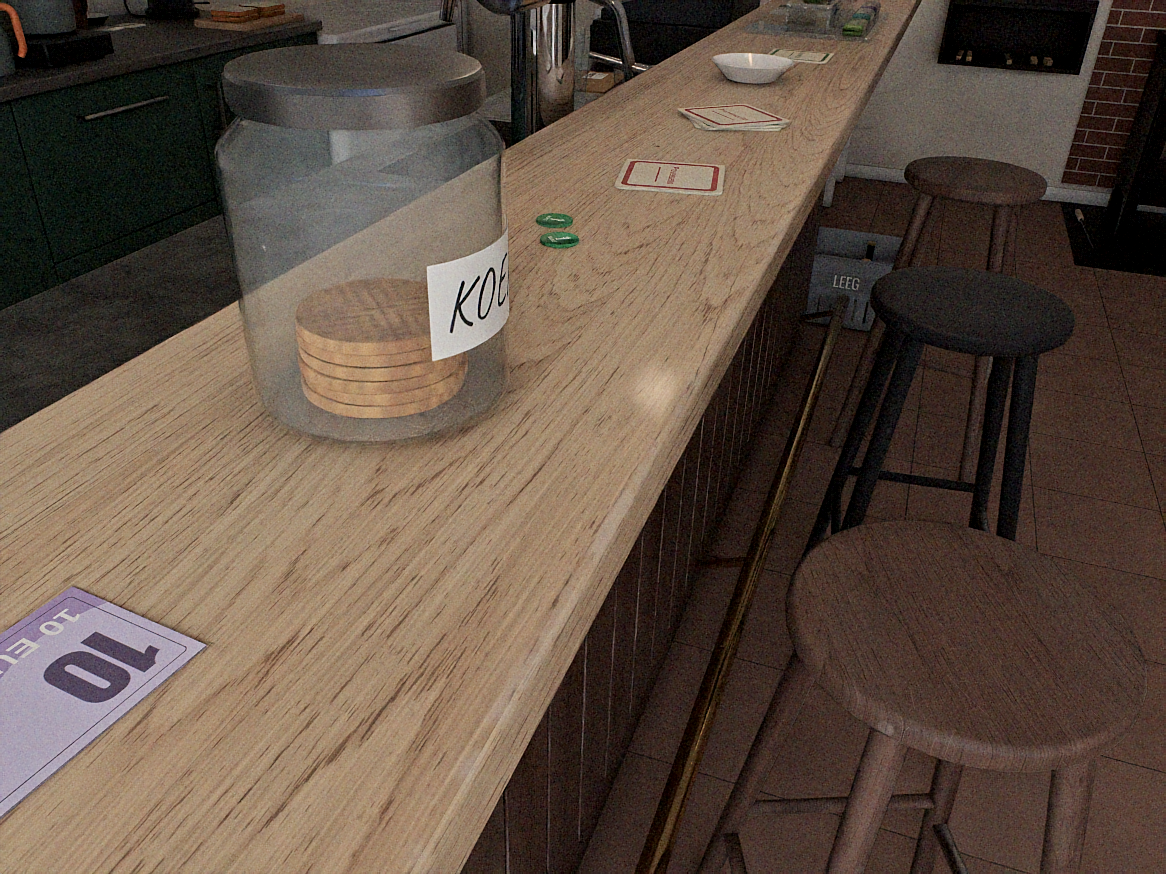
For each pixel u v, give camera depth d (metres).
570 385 0.505
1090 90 4.388
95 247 2.430
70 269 2.360
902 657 0.863
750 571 1.829
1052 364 3.084
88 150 2.340
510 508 0.407
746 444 2.353
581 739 1.279
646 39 2.471
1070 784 0.879
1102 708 0.814
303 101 0.369
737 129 1.014
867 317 3.239
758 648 1.918
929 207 2.287
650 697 1.797
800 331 3.254
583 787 1.341
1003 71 4.480
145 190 2.538
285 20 2.977
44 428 0.453
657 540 1.497
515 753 0.326
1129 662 0.863
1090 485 2.470
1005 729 0.791
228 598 0.353
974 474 2.501
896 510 2.349
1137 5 4.174
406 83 0.378
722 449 1.985
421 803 0.278
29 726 0.298
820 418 2.737
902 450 2.596
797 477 2.466
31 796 0.277
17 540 0.379
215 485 0.416
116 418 0.463
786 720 1.107
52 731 0.296
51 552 0.373
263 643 0.333
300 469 0.429
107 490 0.411
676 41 2.447
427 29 3.703
